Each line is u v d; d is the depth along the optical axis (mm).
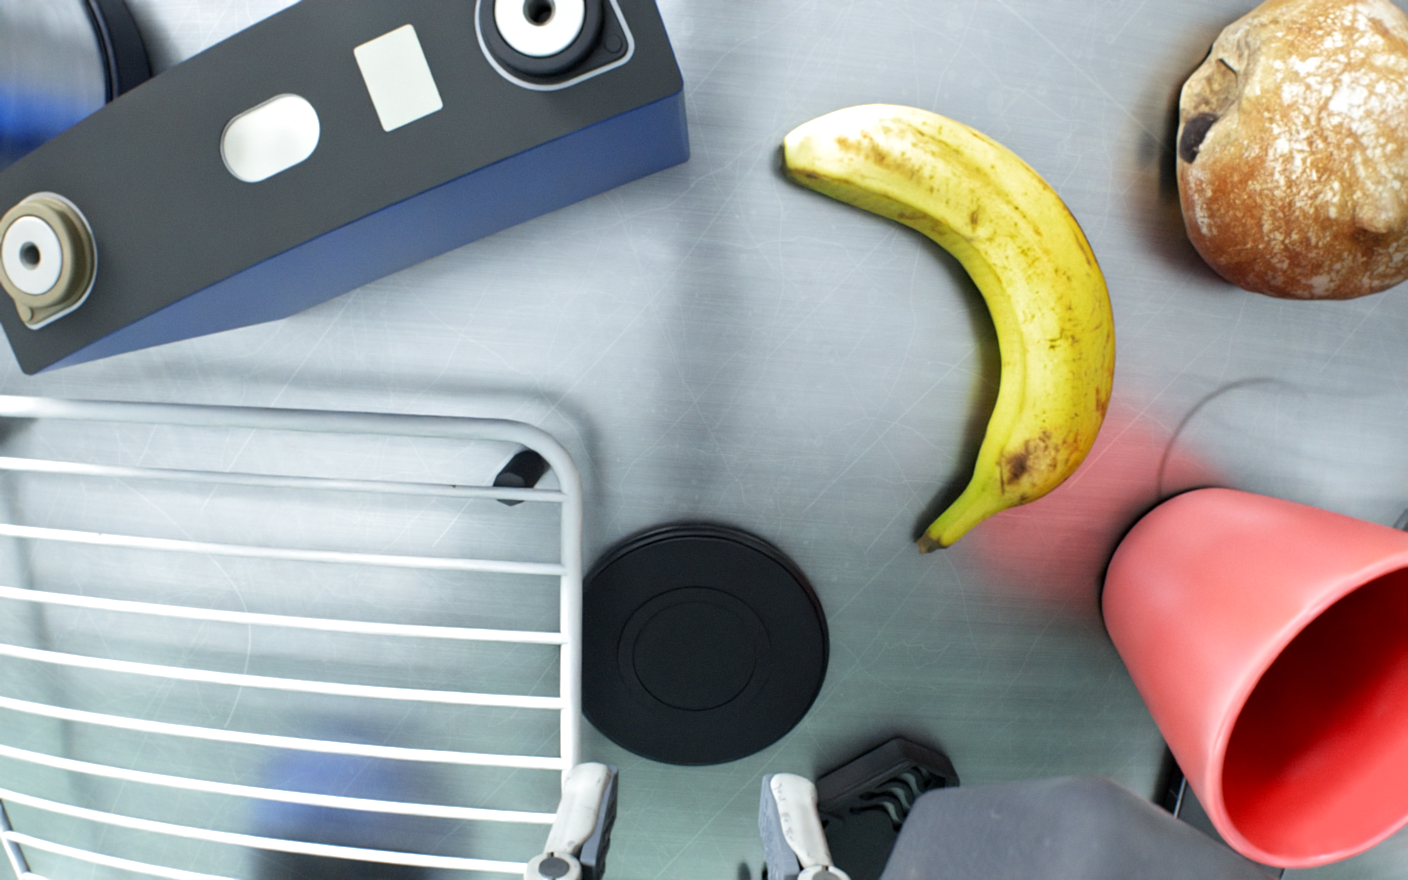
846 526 265
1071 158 231
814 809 175
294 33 122
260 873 307
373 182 129
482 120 127
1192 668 197
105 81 200
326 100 125
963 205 209
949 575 271
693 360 248
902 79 225
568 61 121
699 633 266
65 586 267
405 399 250
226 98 124
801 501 262
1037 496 242
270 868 306
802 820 169
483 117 127
